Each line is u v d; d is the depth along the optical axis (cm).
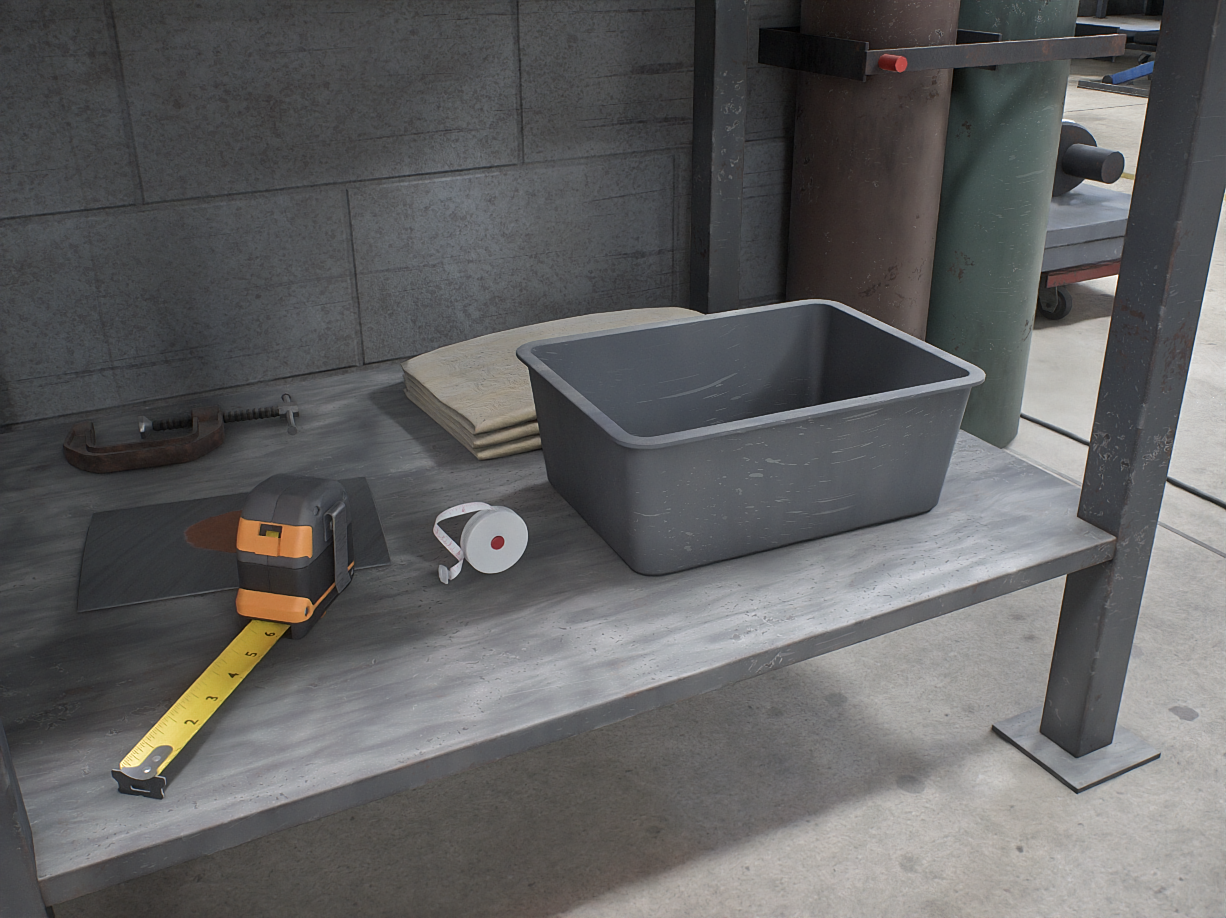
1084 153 206.6
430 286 134.9
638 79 137.4
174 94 115.3
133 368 123.0
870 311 143.0
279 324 128.4
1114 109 437.5
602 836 95.3
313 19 118.6
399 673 77.6
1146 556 96.1
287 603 79.6
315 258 127.6
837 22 131.5
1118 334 89.6
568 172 137.6
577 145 136.9
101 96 112.4
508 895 89.6
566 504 99.6
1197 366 191.7
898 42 130.2
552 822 96.8
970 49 131.8
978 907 88.1
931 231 142.8
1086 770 101.1
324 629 82.5
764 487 88.3
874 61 126.5
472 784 101.0
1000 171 144.7
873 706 110.5
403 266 132.5
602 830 95.9
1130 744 104.2
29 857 60.3
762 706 110.7
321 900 89.2
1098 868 91.6
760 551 91.5
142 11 111.3
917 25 129.9
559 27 130.7
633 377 104.3
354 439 112.2
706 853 93.5
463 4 124.9
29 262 114.7
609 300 146.4
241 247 123.6
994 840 94.5
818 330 110.5
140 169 116.3
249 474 105.3
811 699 111.6
